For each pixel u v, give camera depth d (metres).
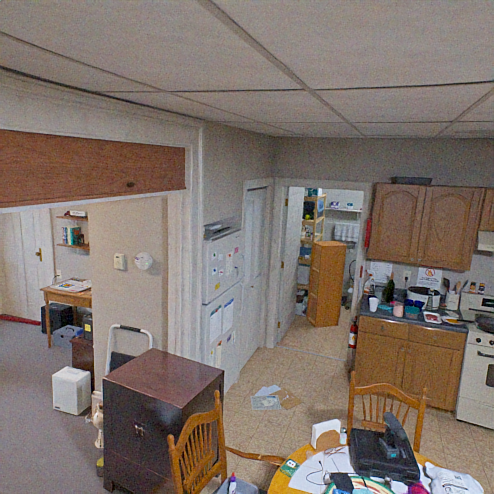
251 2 0.685
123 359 3.260
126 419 2.616
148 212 2.973
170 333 3.008
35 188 1.612
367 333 3.838
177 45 0.972
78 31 0.920
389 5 0.687
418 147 3.937
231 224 3.764
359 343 3.885
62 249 5.004
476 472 3.187
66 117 1.671
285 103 1.844
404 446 2.136
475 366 3.527
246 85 1.451
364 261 4.309
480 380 3.536
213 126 2.976
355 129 3.076
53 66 1.316
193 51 1.019
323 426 2.172
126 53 1.080
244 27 0.811
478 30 0.823
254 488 2.171
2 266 5.459
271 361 4.601
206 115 2.538
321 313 5.556
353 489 1.877
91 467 3.009
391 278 4.045
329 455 2.132
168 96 1.803
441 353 3.640
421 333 3.665
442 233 3.718
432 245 3.767
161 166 2.424
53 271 5.093
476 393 3.569
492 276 3.937
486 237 3.557
